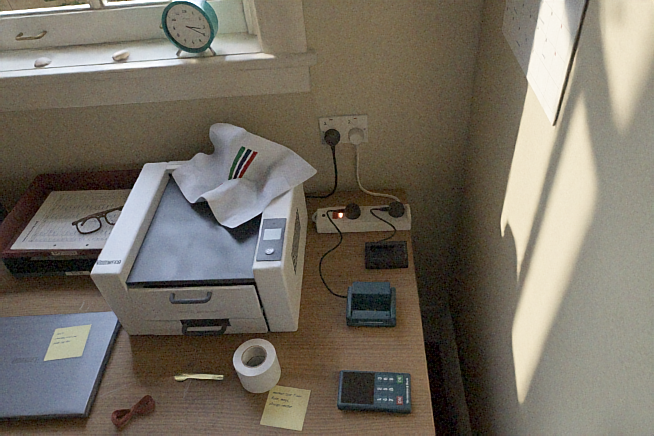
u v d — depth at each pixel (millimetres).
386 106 1165
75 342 1012
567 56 588
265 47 1062
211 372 960
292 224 992
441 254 1507
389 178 1312
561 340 655
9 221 1184
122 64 1102
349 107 1170
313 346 981
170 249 971
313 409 887
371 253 1128
